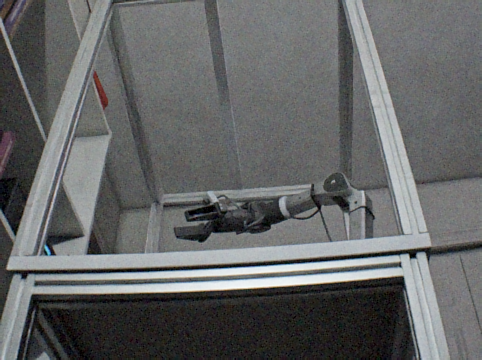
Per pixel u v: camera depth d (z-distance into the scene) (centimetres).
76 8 185.9
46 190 112.0
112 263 97.8
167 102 280.4
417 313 86.7
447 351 81.1
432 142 297.1
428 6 253.1
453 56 267.8
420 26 258.8
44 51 187.5
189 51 264.7
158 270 97.3
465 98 281.6
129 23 256.2
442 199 303.6
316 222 302.1
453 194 305.1
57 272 97.9
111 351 112.9
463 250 282.0
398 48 265.1
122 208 321.2
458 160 304.6
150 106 281.6
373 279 92.6
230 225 156.1
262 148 297.3
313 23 257.4
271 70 270.9
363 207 141.5
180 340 110.1
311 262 96.1
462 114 287.2
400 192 104.6
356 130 291.6
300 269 95.3
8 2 143.7
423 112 286.0
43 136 151.3
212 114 284.7
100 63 267.6
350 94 189.7
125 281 96.5
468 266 273.2
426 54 267.1
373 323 107.7
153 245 202.5
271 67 270.0
